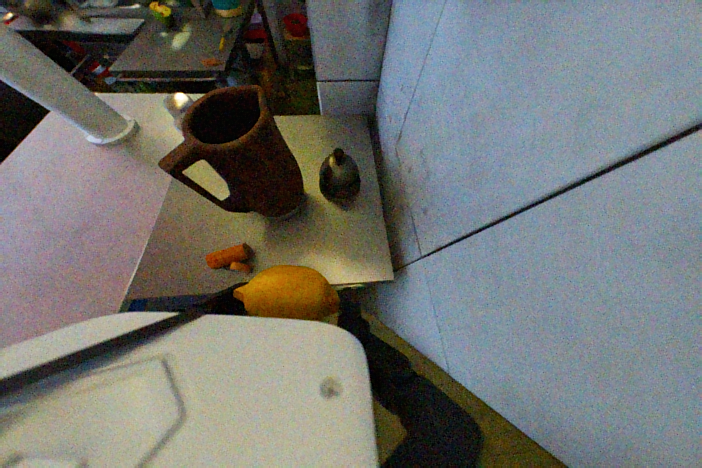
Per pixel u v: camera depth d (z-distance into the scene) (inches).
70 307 11.54
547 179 3.69
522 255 4.30
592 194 3.05
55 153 16.45
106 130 16.30
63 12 31.37
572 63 3.19
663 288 2.43
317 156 15.62
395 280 15.09
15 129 37.85
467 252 6.18
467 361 6.54
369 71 15.50
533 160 3.93
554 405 3.82
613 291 2.88
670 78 2.28
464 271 6.39
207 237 12.48
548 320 3.83
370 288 29.85
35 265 12.52
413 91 9.55
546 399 3.97
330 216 13.35
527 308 4.26
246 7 33.85
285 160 9.23
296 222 13.09
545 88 3.62
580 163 3.17
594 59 2.93
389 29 12.67
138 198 14.80
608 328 2.96
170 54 26.99
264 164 8.19
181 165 6.77
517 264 4.43
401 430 30.42
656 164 2.42
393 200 14.23
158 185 15.35
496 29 4.60
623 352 2.81
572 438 3.54
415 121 9.50
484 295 5.55
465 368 6.67
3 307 11.45
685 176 2.22
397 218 13.51
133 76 25.88
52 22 29.91
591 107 2.99
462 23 5.75
